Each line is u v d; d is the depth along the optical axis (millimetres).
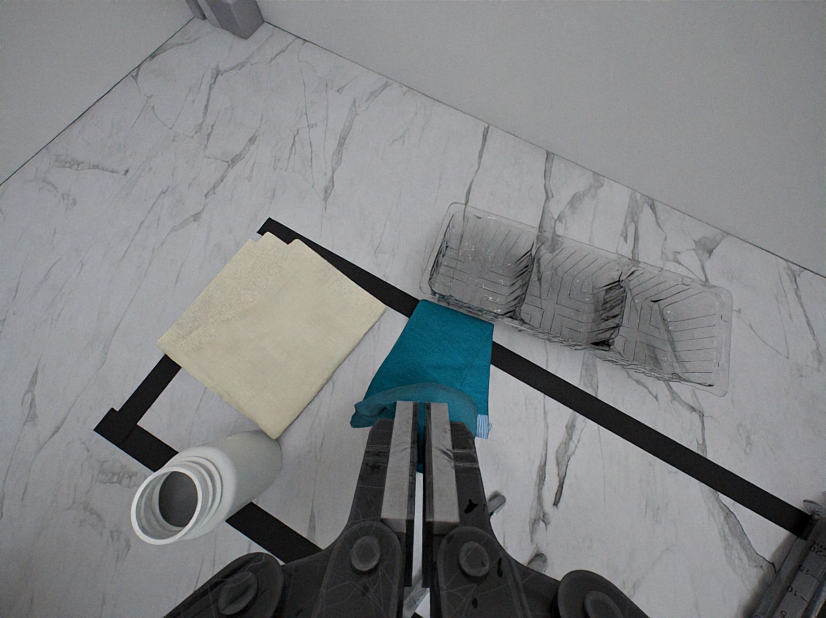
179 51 348
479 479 69
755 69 196
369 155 314
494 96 300
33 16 262
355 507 62
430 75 316
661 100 235
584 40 227
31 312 259
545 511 228
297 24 345
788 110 205
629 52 220
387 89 340
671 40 204
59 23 276
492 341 263
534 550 221
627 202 307
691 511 230
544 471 235
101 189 294
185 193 296
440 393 99
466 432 83
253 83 337
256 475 191
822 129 204
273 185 301
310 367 244
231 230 286
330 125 324
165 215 288
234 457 177
